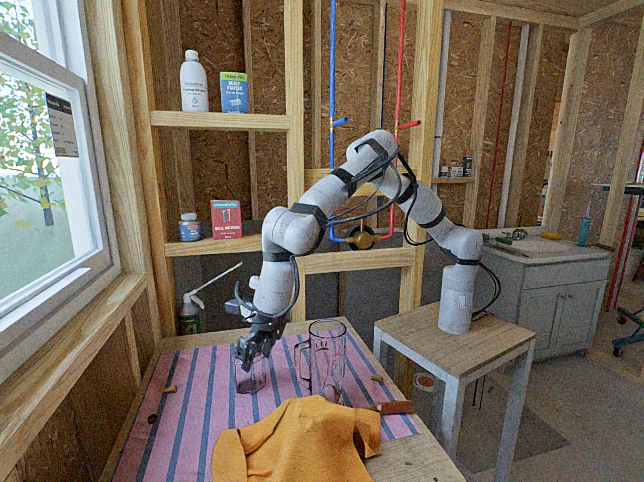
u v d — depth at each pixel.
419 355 0.890
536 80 2.335
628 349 2.371
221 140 1.889
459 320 0.952
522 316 1.962
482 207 2.467
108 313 0.613
